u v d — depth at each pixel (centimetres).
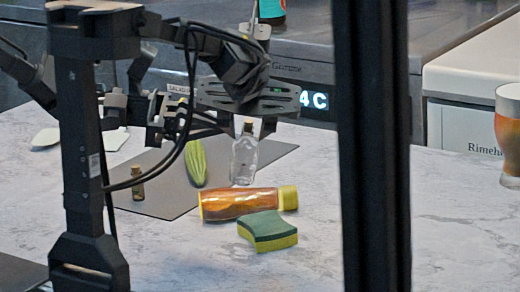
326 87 248.6
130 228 179.7
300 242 171.0
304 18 268.6
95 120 122.5
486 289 153.5
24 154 215.2
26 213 188.0
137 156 209.5
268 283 159.0
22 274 160.5
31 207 190.3
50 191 196.6
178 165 203.8
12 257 166.0
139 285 160.8
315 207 183.2
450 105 223.2
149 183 196.5
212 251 169.9
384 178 78.8
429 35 247.3
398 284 84.1
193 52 138.5
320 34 253.7
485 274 157.6
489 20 257.3
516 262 160.5
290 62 252.8
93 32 119.6
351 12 76.4
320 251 167.7
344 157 80.2
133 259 169.0
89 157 122.4
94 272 128.3
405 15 77.6
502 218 174.8
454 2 274.7
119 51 119.8
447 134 225.5
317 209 182.4
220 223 179.5
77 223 125.7
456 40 244.6
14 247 175.6
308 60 249.8
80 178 123.6
